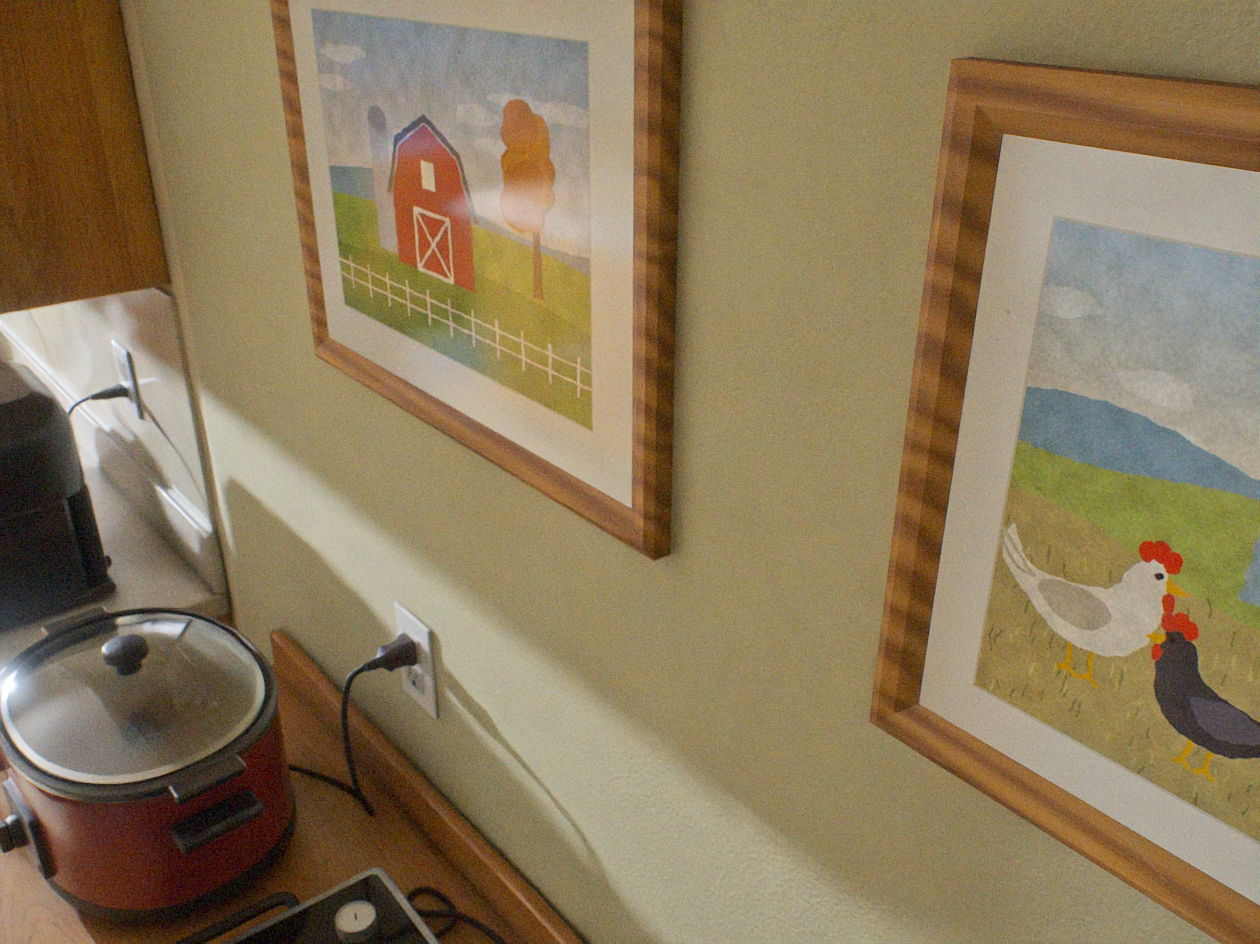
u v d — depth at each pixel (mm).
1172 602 476
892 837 674
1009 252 489
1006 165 478
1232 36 407
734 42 593
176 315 1473
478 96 773
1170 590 475
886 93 529
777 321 627
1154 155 428
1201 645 471
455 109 800
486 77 759
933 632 586
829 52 548
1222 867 493
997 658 558
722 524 716
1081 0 446
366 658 1293
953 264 506
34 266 1352
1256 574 444
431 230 875
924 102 514
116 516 1869
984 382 518
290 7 954
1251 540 442
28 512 1518
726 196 630
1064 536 508
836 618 658
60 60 1295
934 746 600
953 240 502
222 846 1103
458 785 1185
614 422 757
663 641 806
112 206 1386
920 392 539
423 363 950
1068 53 456
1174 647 481
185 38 1189
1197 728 484
